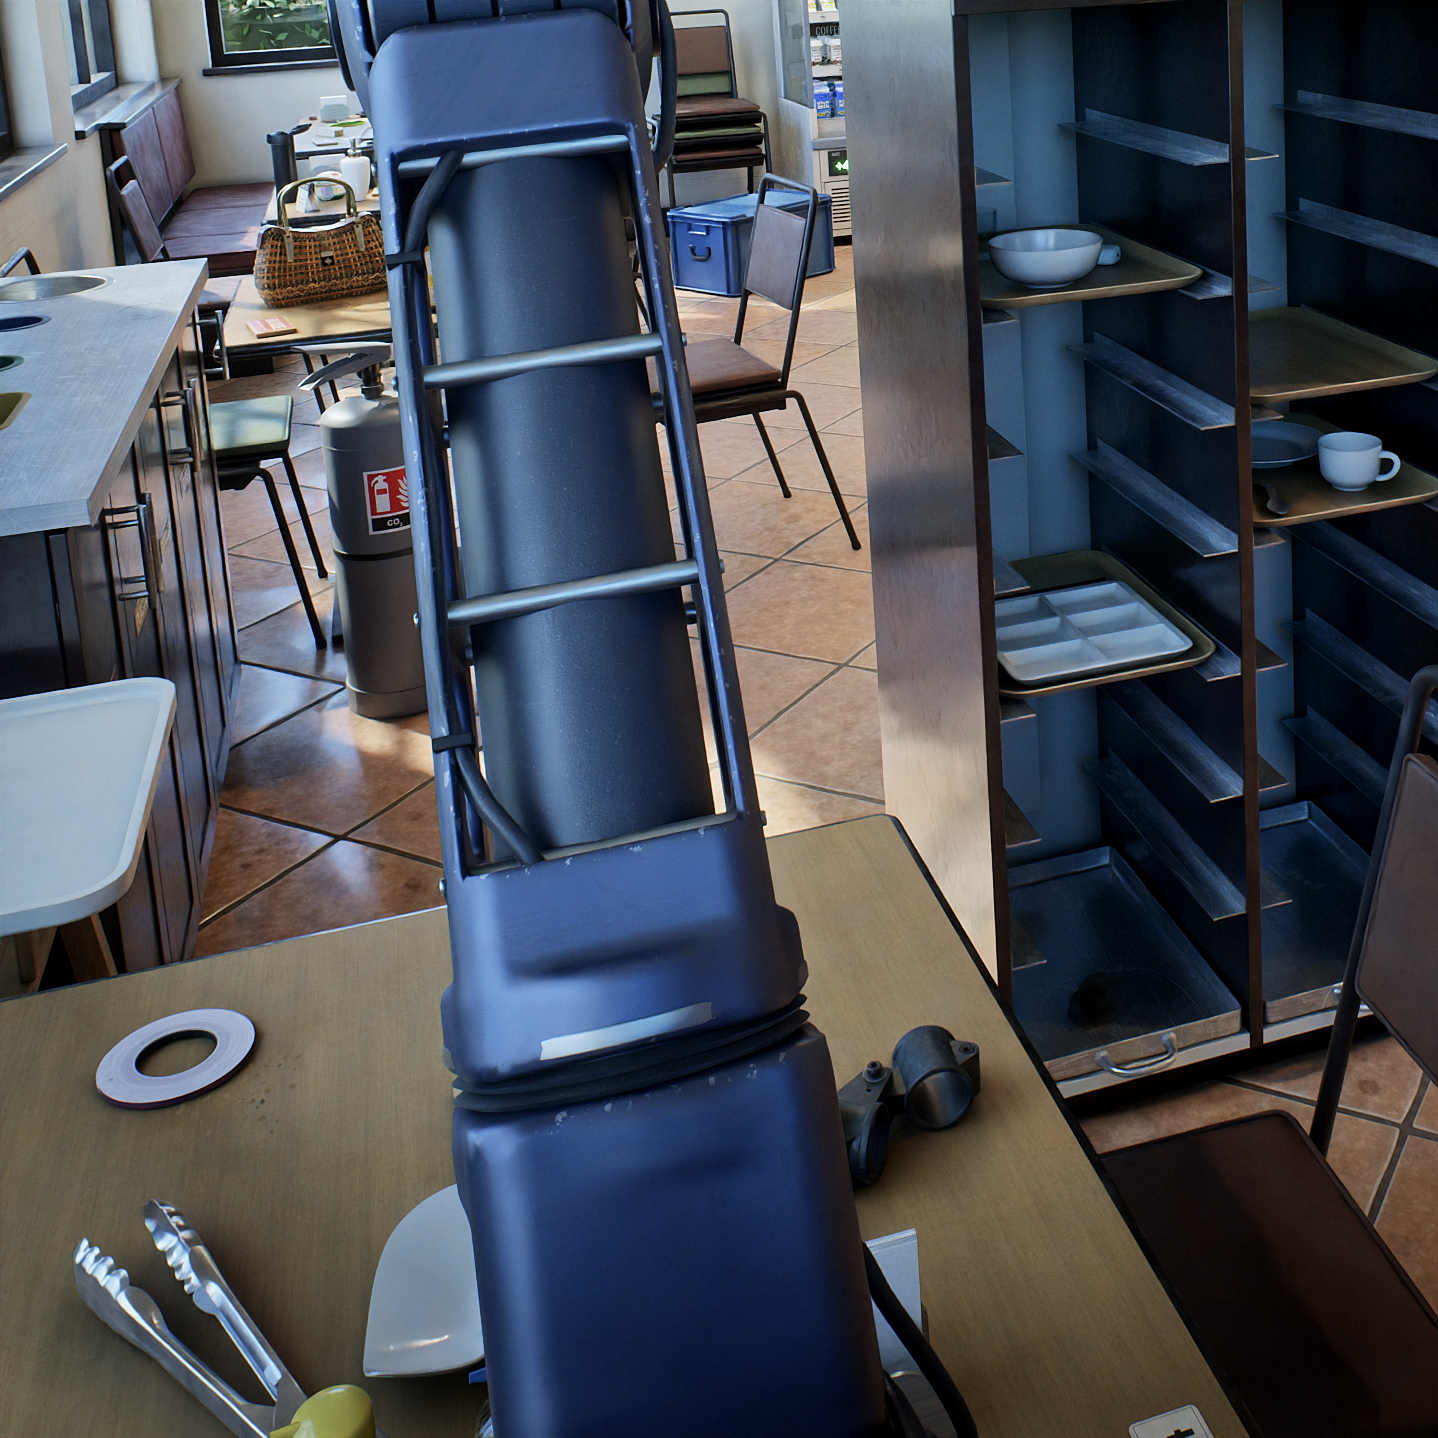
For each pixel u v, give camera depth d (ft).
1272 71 8.472
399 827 9.862
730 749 1.751
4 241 14.073
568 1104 1.591
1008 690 6.950
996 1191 3.654
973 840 7.006
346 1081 4.095
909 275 7.094
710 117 25.492
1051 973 7.748
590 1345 1.509
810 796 10.000
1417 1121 7.165
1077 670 6.958
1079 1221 3.561
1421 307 7.530
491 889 1.651
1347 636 8.427
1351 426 8.196
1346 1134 7.109
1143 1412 3.107
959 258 6.432
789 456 16.204
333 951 4.617
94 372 8.216
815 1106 1.629
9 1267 3.567
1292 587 8.920
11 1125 3.995
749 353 14.005
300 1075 4.123
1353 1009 4.967
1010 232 7.953
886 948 4.520
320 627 12.347
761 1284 1.561
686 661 1.877
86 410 7.561
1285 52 8.449
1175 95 7.104
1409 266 7.589
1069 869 8.527
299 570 12.228
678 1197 1.564
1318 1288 4.408
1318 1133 5.005
